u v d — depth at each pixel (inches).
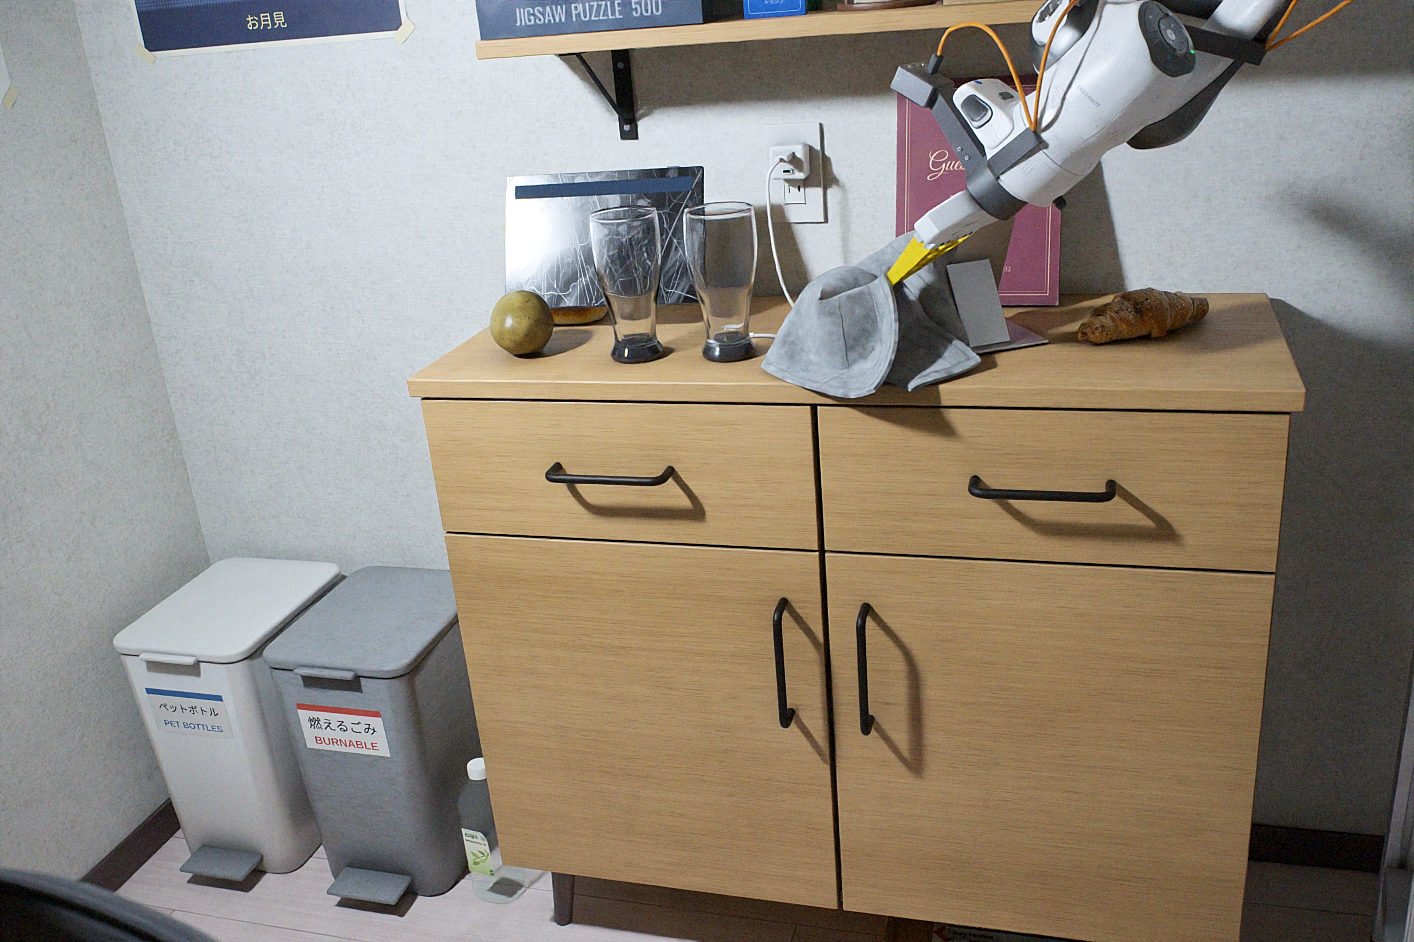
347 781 69.92
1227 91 55.41
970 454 50.25
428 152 67.15
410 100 66.31
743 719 58.12
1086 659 52.20
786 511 53.47
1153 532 49.36
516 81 64.32
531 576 58.39
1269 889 66.95
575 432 54.87
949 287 53.67
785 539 53.99
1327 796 66.75
